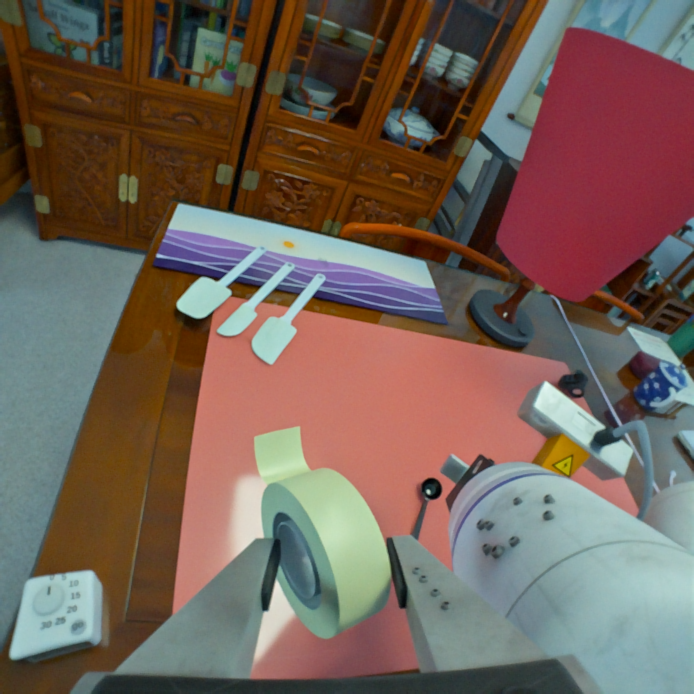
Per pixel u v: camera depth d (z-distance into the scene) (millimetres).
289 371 617
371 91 1433
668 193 525
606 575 107
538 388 282
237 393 558
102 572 356
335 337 702
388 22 1538
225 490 459
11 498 1002
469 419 676
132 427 474
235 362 593
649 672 91
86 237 1732
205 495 446
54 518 371
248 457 498
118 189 1589
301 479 133
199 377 562
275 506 137
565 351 964
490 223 2049
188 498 436
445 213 1950
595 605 100
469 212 1740
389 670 375
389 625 409
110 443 450
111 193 1605
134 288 628
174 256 702
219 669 71
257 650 352
